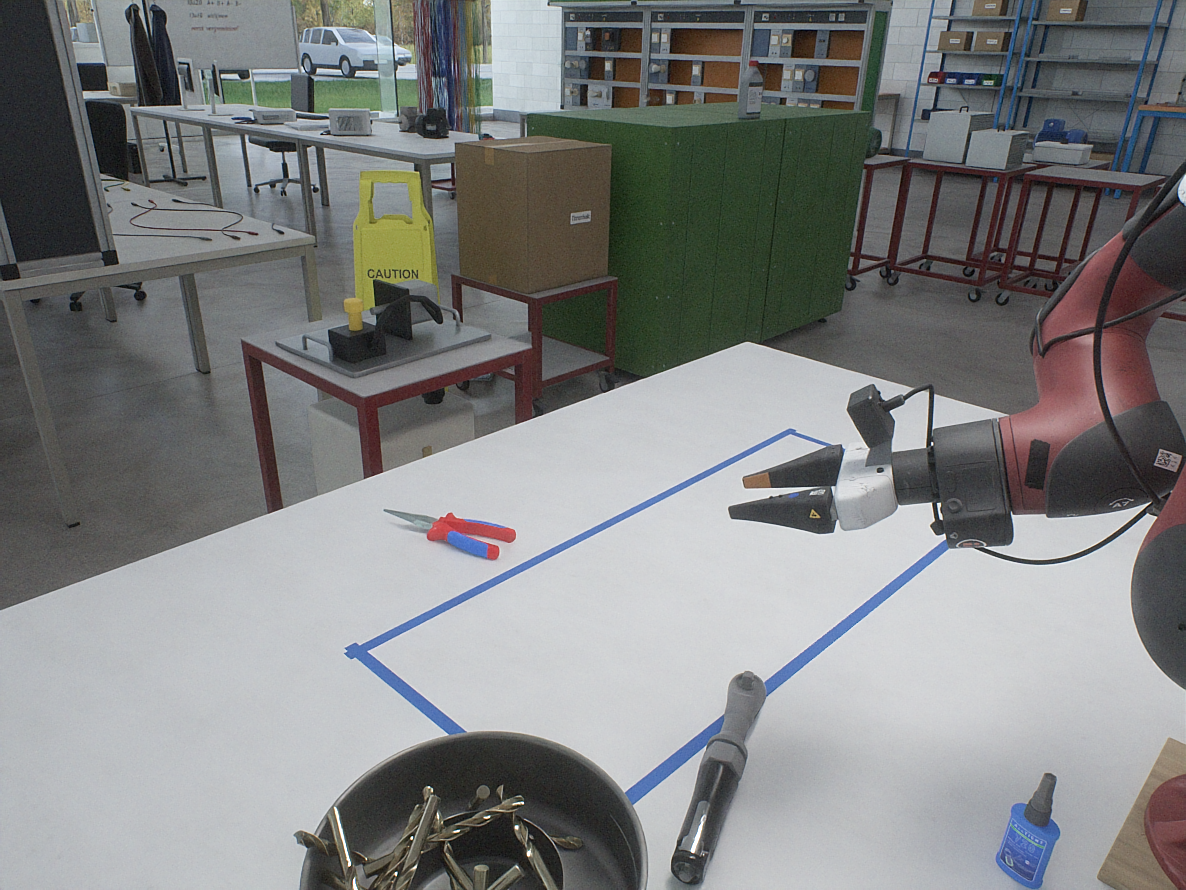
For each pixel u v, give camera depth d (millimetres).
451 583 1114
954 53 9791
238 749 847
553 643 1007
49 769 819
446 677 950
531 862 665
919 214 7879
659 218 3396
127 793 795
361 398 1689
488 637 1015
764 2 6492
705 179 3473
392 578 1121
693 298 3671
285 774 820
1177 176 447
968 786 825
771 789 817
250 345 1960
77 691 916
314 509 1279
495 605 1072
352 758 840
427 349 1905
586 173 3230
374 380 1760
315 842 634
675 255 3487
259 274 5386
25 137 2218
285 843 750
